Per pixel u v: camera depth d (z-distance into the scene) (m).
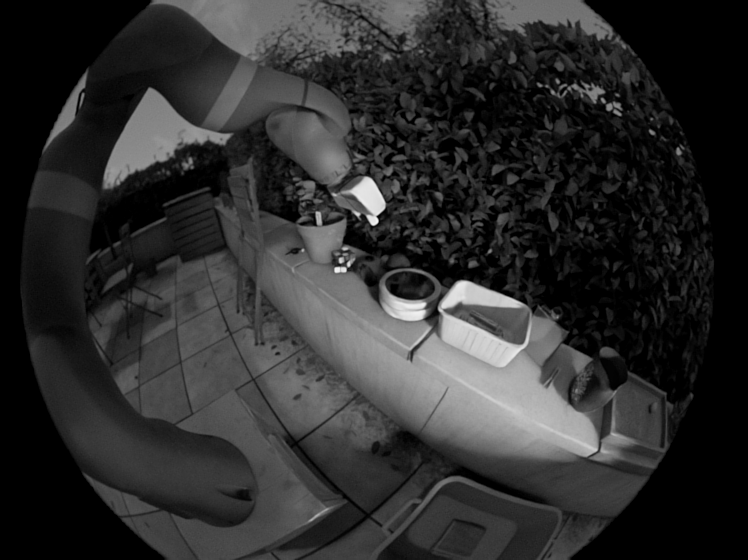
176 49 0.059
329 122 0.307
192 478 0.132
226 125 0.216
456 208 0.747
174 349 0.965
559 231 0.498
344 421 0.744
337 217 0.768
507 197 0.556
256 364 0.969
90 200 0.068
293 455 0.504
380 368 0.613
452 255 0.800
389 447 0.638
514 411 0.271
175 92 0.113
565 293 0.569
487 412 0.357
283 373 0.931
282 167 1.269
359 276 0.662
